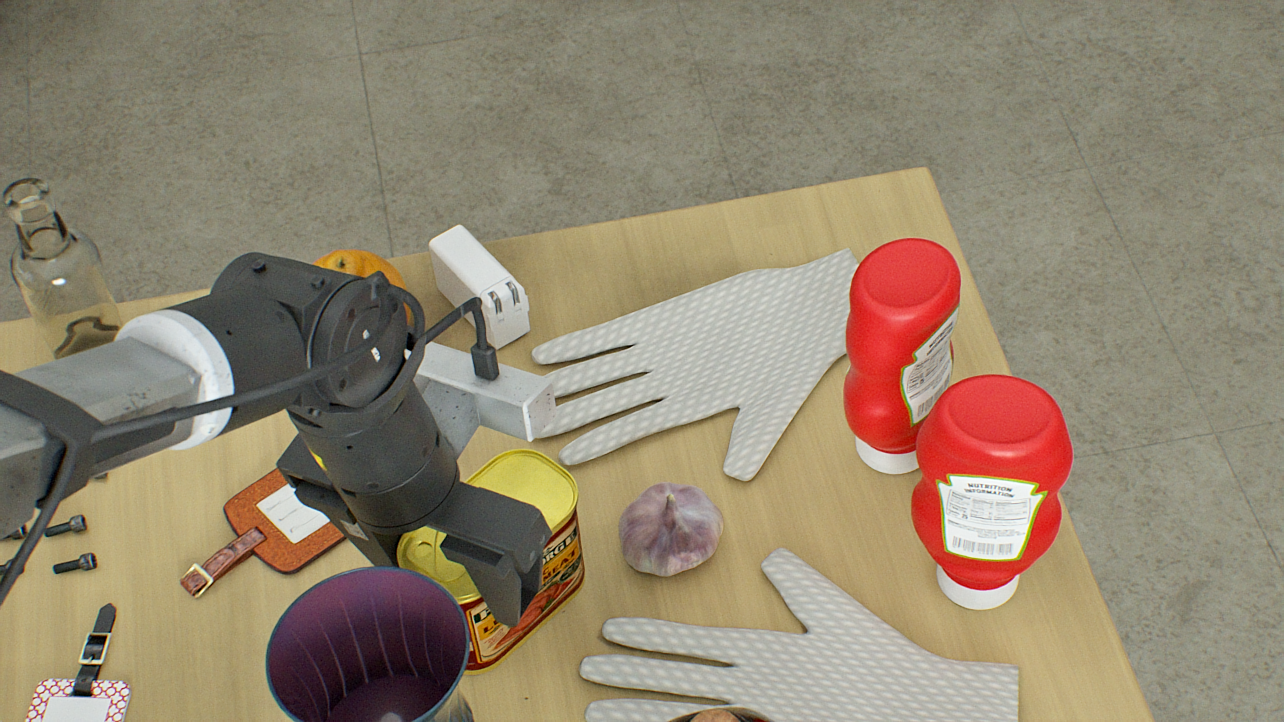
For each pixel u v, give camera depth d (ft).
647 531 3.700
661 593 3.754
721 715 2.792
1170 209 7.595
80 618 3.785
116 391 2.601
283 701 2.907
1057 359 7.168
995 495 3.395
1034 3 8.358
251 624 3.757
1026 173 7.752
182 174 7.968
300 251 7.679
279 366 2.813
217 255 7.685
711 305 4.152
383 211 7.792
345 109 8.162
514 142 7.998
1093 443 6.927
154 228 7.789
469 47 8.362
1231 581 6.554
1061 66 8.114
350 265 3.972
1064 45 8.190
